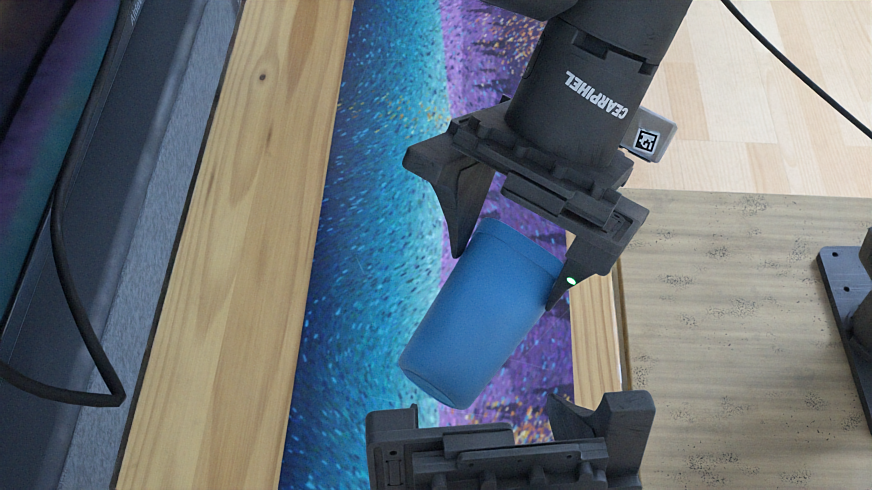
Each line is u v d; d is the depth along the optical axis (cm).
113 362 51.9
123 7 51.7
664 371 76.5
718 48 176.8
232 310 78.0
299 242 82.5
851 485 70.2
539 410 72.2
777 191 154.4
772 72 172.7
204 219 84.1
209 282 79.8
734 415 74.0
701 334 78.7
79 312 39.1
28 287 45.4
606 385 73.7
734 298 81.0
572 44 38.8
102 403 36.4
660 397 75.0
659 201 87.9
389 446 35.4
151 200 57.5
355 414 72.0
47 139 46.8
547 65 39.8
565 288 46.1
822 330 79.0
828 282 81.0
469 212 48.6
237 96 94.0
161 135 59.6
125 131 58.9
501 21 101.3
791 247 84.5
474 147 39.5
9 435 45.8
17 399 47.0
